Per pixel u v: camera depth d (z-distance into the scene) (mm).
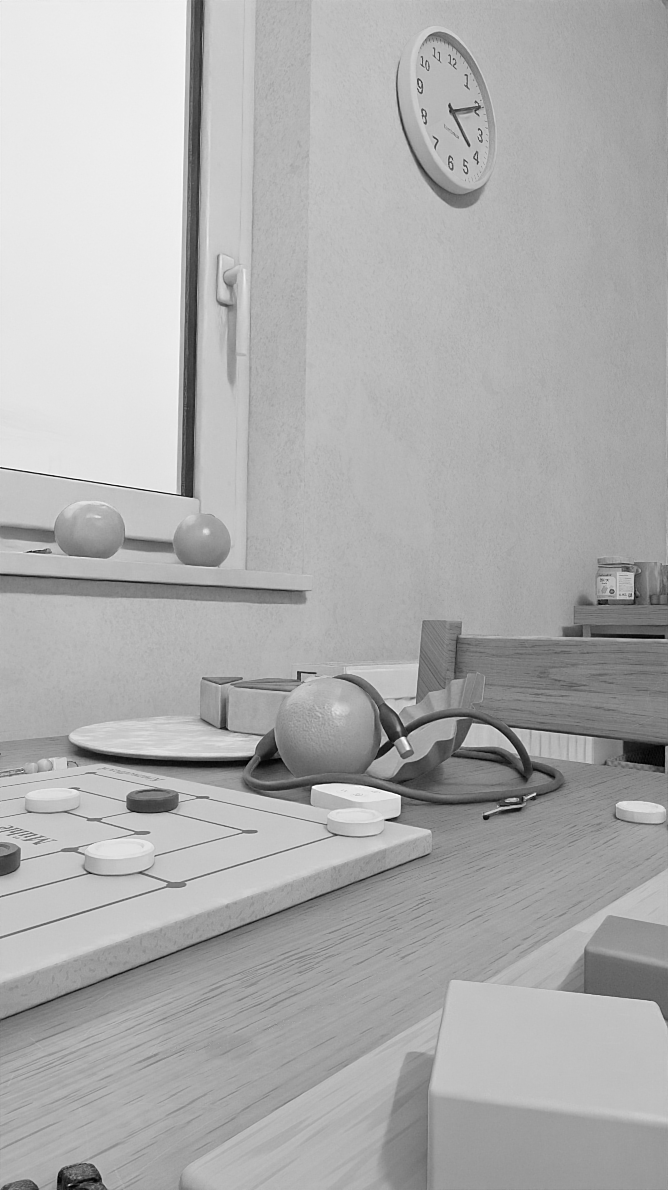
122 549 1085
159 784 505
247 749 651
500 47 1575
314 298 1188
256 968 266
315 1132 162
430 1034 201
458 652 838
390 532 1309
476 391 1498
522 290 1624
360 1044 219
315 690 549
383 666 1086
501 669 799
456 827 456
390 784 504
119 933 263
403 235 1345
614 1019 164
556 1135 135
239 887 310
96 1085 198
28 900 293
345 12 1247
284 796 532
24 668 859
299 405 1179
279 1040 220
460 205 1468
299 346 1184
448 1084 140
